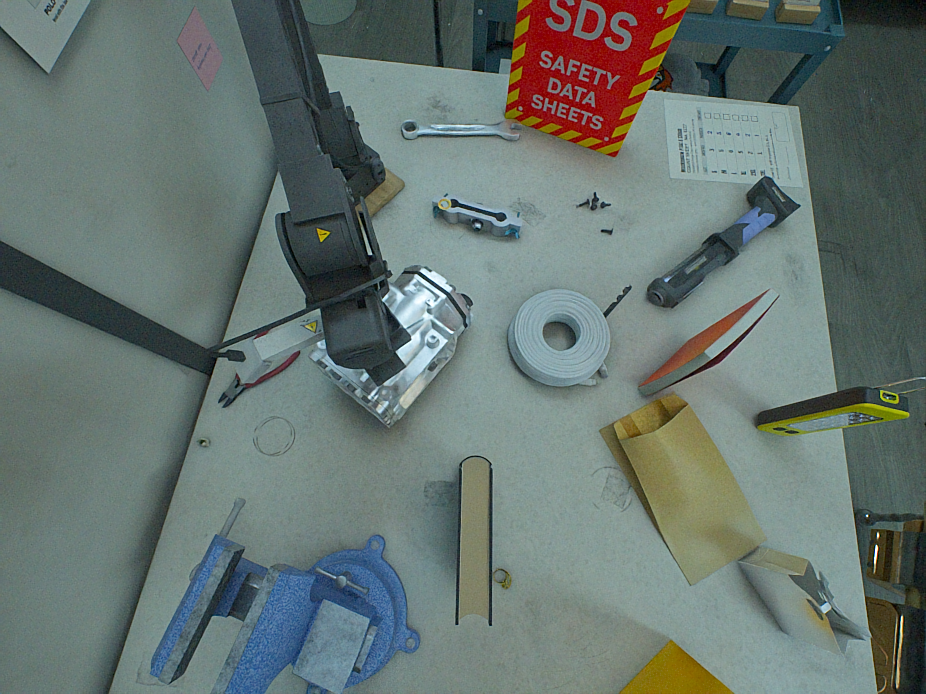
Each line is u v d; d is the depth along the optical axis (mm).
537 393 722
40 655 498
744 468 688
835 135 1859
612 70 716
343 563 591
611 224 824
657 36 642
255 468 680
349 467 682
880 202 1756
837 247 1689
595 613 623
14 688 472
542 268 794
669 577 639
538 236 814
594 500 671
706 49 2007
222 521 656
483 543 437
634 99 744
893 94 1934
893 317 1600
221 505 663
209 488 670
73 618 536
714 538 648
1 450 427
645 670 597
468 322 683
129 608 628
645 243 812
